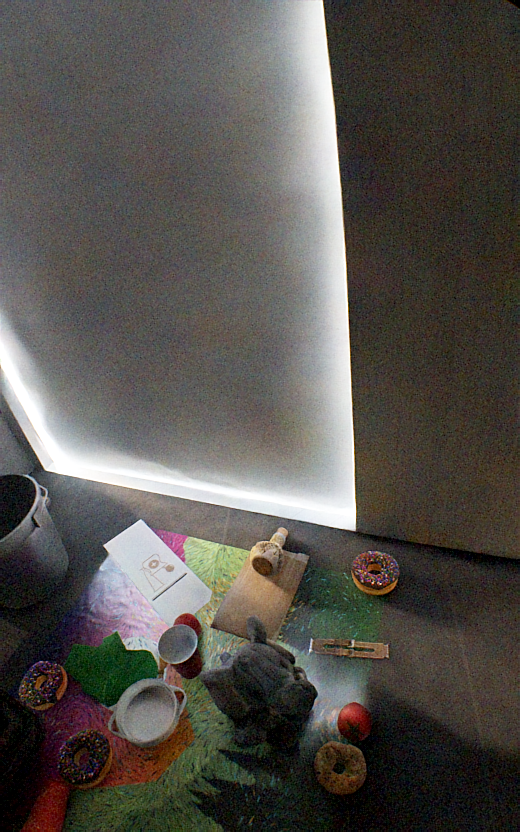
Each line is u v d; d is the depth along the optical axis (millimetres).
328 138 650
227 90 660
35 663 932
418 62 494
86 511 1330
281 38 585
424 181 580
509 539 900
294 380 959
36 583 1043
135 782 704
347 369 890
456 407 771
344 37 508
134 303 1009
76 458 1542
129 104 732
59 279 1056
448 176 564
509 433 757
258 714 689
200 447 1229
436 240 622
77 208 910
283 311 868
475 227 589
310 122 646
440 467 863
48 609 1052
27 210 965
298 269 804
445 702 723
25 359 1311
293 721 732
